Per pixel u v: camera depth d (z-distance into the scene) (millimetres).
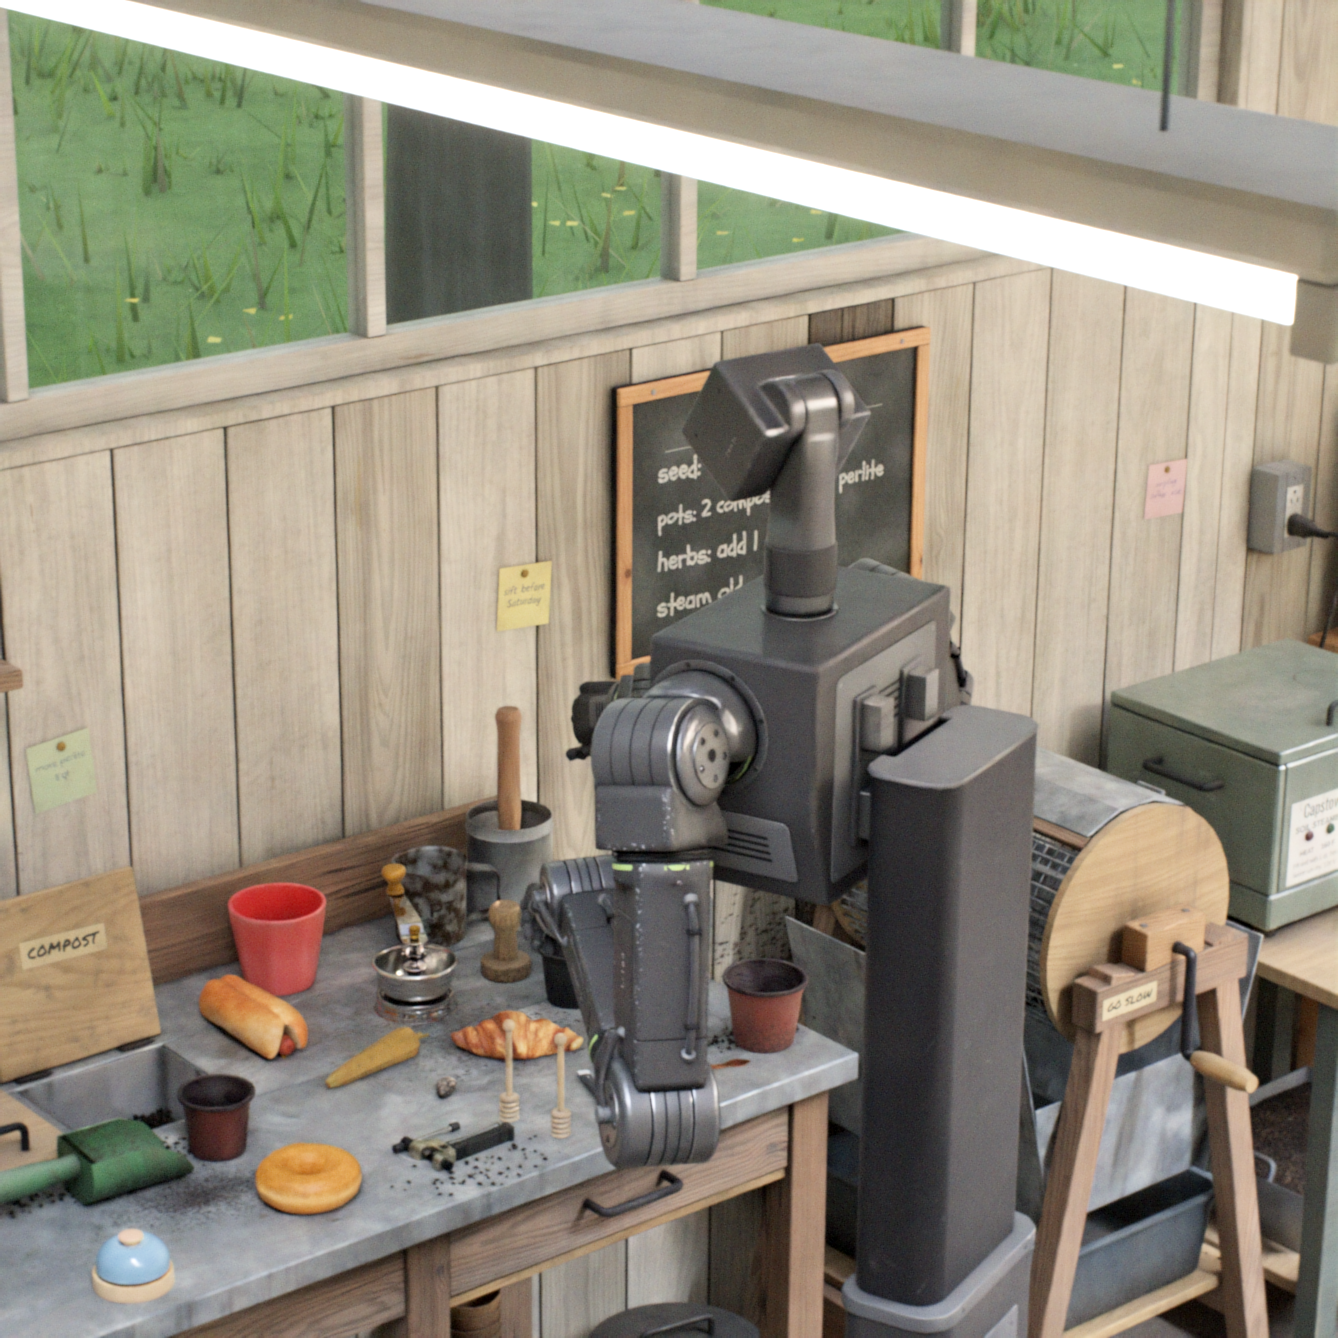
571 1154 3425
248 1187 3354
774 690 2944
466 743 4041
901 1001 3012
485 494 3960
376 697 3937
